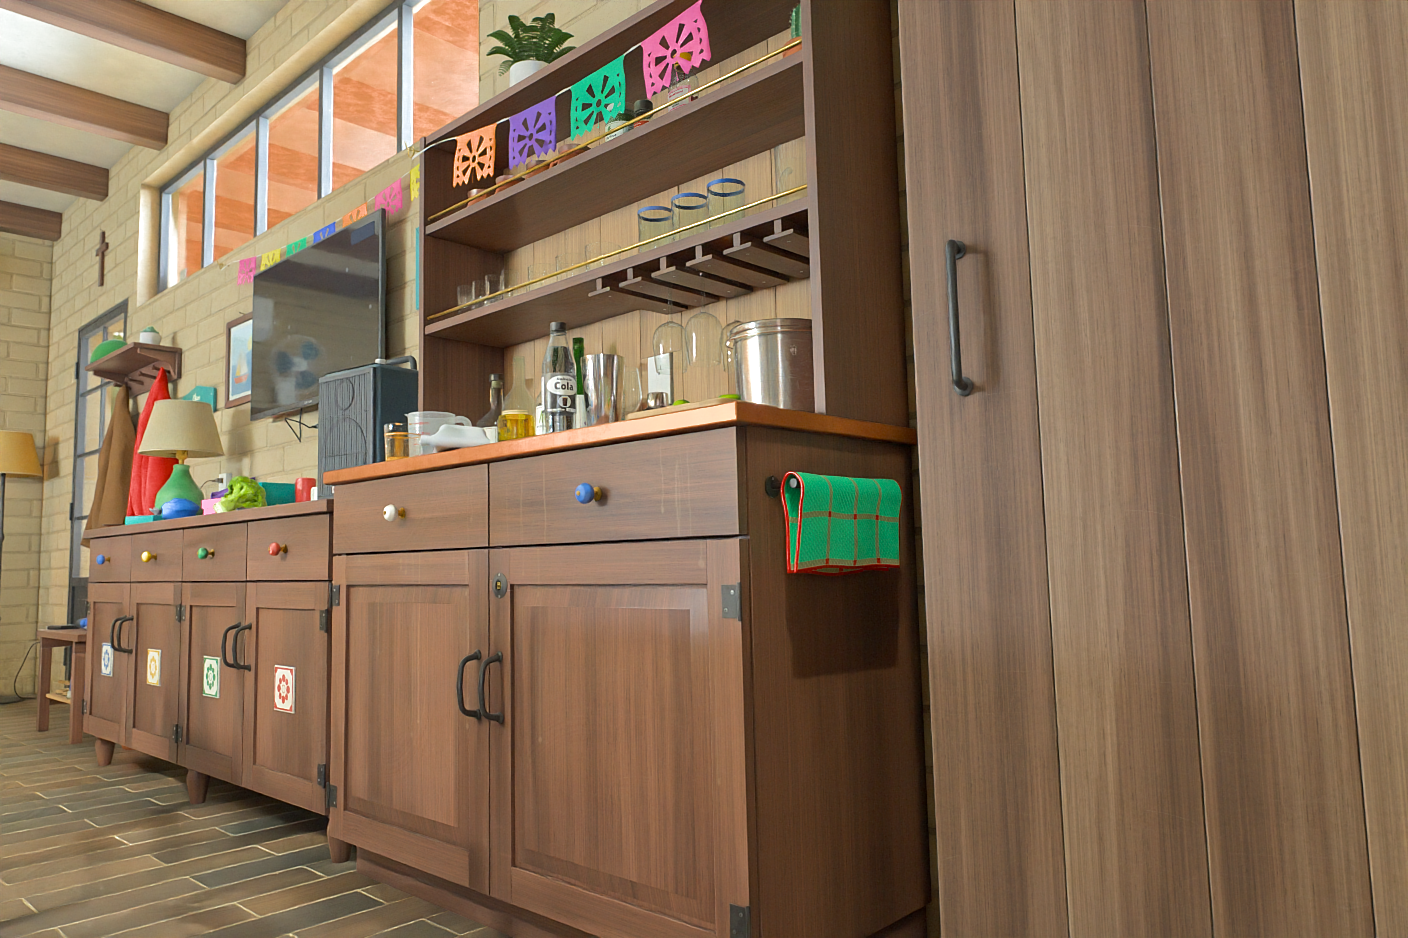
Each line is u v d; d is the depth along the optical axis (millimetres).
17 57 4132
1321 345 1195
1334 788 1154
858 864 1538
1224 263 1248
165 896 2086
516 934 1801
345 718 2169
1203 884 1205
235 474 3873
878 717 1613
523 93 2242
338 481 2211
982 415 1368
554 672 1671
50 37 3985
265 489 3254
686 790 1443
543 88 2220
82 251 5562
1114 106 1322
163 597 3048
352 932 1853
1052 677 1302
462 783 1846
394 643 2039
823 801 1486
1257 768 1190
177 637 2947
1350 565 1164
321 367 3229
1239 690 1204
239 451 3859
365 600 2136
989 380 1368
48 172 5071
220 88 4217
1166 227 1282
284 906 2005
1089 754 1274
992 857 1317
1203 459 1242
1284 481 1201
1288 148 1227
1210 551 1230
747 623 1396
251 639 2578
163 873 2246
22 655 5725
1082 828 1271
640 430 1527
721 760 1398
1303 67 1226
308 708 2350
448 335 2466
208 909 2001
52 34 3963
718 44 2050
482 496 1845
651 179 2154
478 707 1817
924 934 1677
